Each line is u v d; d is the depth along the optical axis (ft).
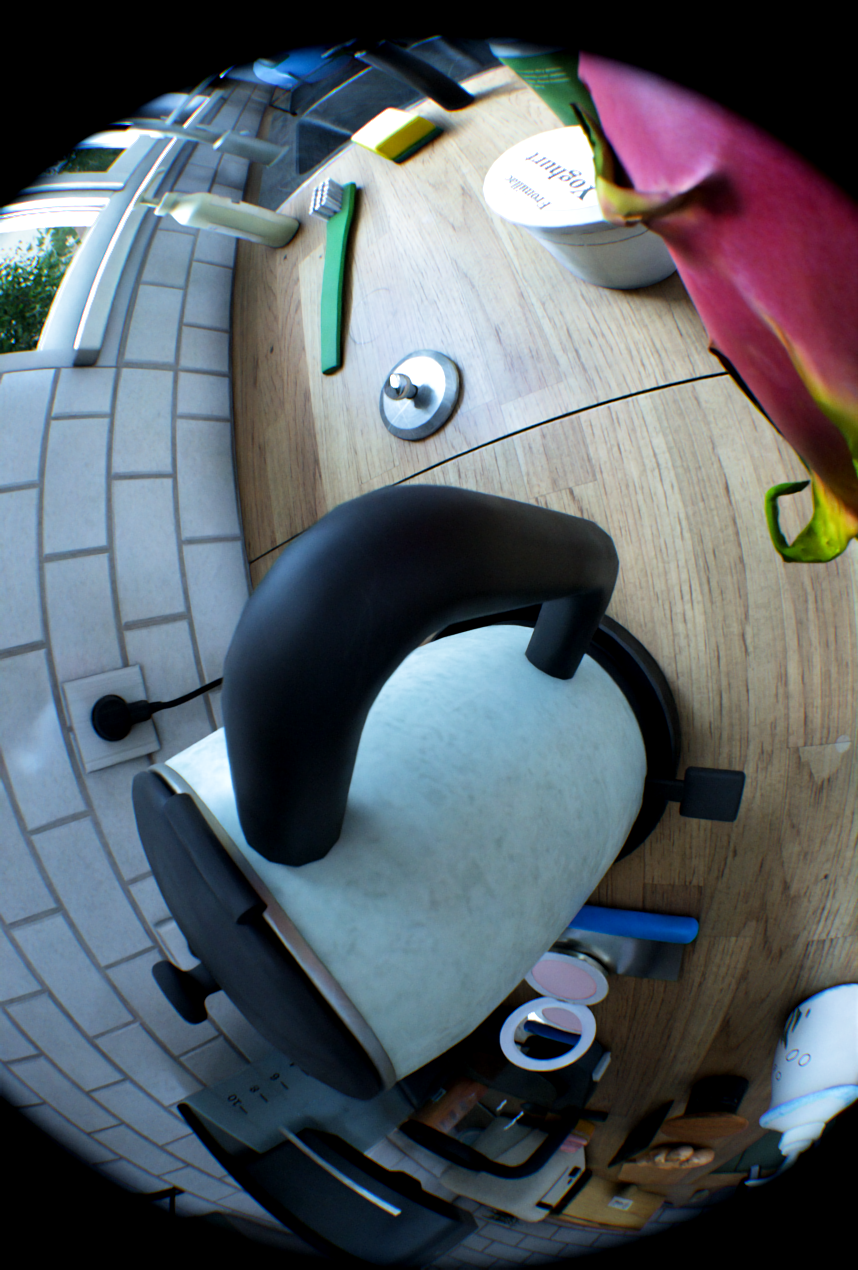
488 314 0.686
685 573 0.601
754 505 0.502
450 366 0.753
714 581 0.573
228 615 1.315
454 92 0.346
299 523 1.168
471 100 0.391
